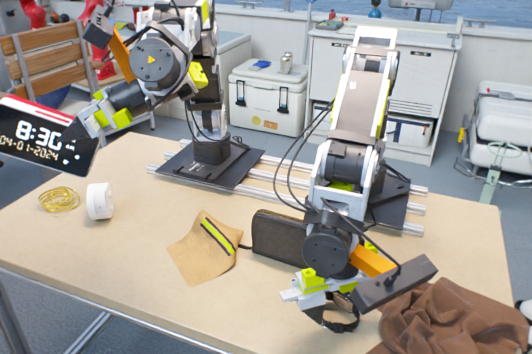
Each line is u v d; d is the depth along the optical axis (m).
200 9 0.697
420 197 1.052
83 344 1.300
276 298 0.756
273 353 0.657
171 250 0.859
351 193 0.548
